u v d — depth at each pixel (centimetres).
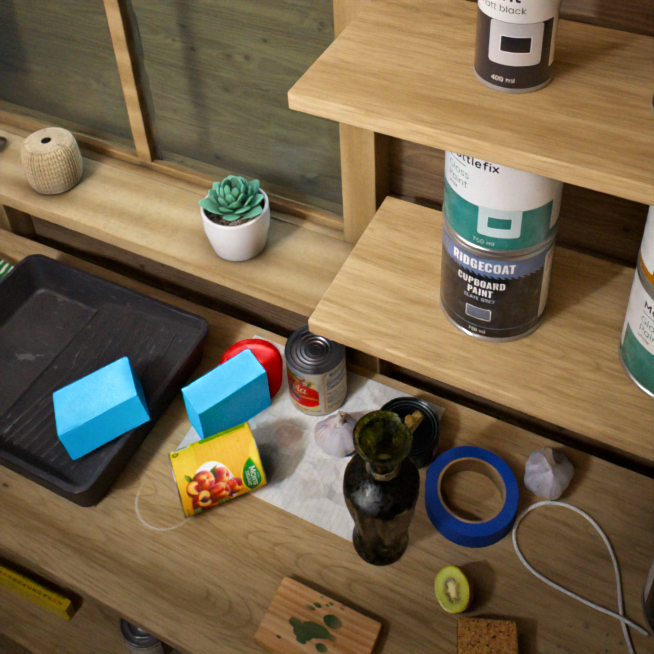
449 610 91.4
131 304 124.7
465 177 72.3
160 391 109.8
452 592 91.9
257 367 110.4
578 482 104.6
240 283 102.4
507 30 64.9
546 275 79.3
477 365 79.4
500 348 80.9
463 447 106.2
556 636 90.5
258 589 95.4
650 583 89.6
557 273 88.5
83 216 112.3
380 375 118.3
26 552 99.6
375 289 87.4
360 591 94.9
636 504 102.1
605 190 60.1
